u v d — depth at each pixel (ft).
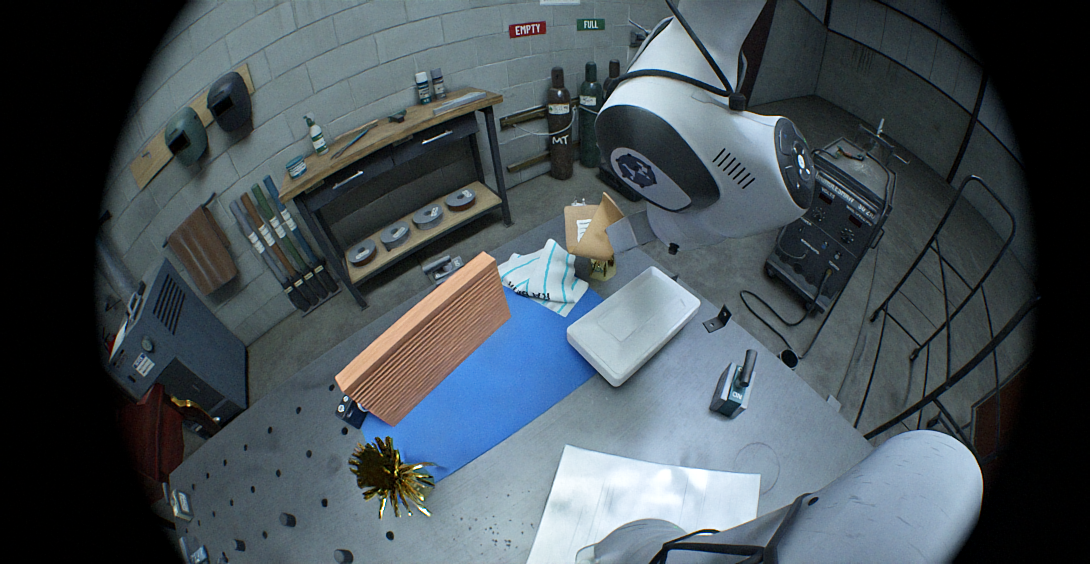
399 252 5.531
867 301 5.142
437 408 1.514
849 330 4.718
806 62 16.599
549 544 1.047
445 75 5.135
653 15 6.943
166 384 1.994
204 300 3.536
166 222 2.234
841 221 3.667
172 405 1.577
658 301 1.561
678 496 1.157
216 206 3.125
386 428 1.419
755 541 0.346
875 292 5.291
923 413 3.108
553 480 1.286
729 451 1.305
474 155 6.475
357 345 1.779
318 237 4.156
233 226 3.602
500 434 1.430
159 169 1.693
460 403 1.537
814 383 4.139
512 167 7.555
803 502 0.329
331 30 3.066
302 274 5.218
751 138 0.562
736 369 1.426
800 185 0.558
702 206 0.741
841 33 15.629
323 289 5.624
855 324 4.790
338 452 1.299
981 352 0.916
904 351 4.136
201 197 2.770
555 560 0.996
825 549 0.177
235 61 2.066
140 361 1.434
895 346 4.268
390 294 5.799
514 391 1.584
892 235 6.798
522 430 1.455
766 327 4.975
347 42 3.427
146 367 1.564
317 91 3.620
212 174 2.790
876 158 3.985
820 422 1.307
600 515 1.132
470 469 1.315
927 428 2.869
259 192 3.591
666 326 1.516
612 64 6.880
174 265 2.665
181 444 1.451
